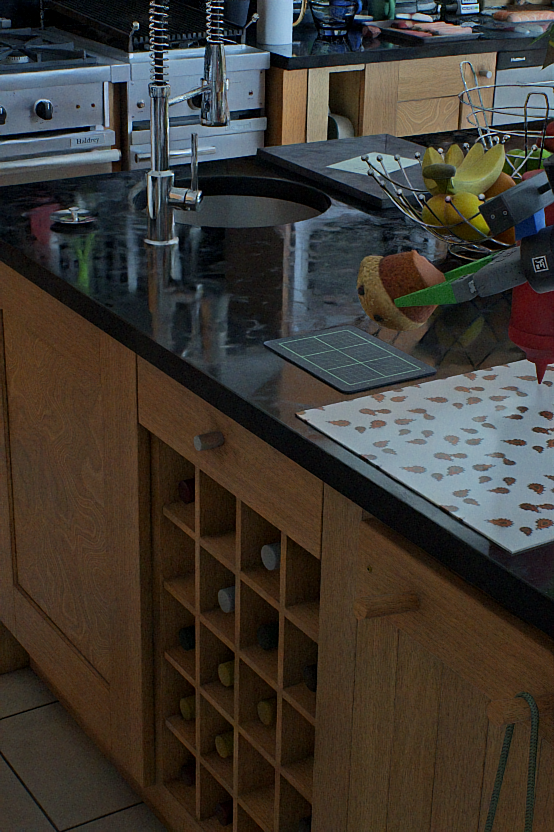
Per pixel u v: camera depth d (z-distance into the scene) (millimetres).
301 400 1599
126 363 1932
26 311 2206
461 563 1315
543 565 1268
